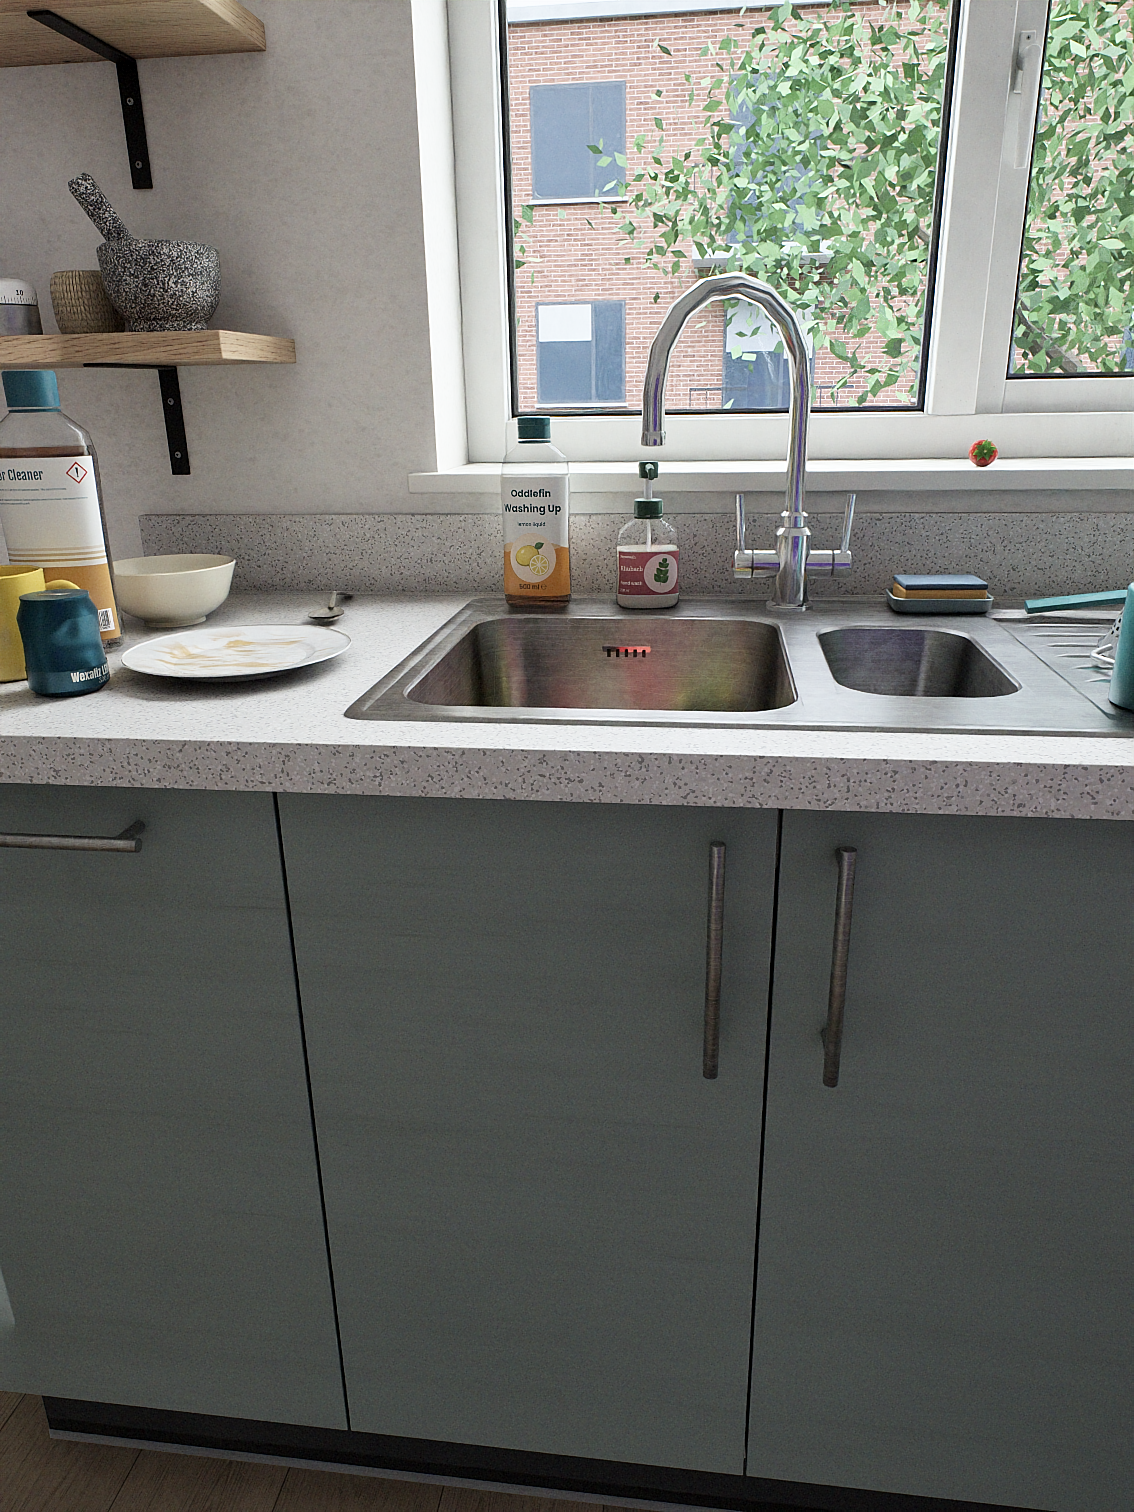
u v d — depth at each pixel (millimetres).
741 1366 974
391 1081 918
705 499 1282
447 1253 975
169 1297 1041
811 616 1164
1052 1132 849
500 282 1390
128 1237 1022
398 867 847
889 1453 985
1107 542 1219
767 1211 912
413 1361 1027
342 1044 912
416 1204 961
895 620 1137
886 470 1226
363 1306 1011
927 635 1108
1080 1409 938
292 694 905
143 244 1110
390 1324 1014
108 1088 963
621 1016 866
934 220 1331
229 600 1328
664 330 1009
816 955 824
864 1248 911
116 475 1370
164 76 1205
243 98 1202
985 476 1213
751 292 1050
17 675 959
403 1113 928
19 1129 994
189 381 1317
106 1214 1016
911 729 776
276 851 857
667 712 828
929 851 783
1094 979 800
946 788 725
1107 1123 839
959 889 790
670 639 1186
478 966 868
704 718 806
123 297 1137
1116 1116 836
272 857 859
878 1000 830
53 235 1280
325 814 840
